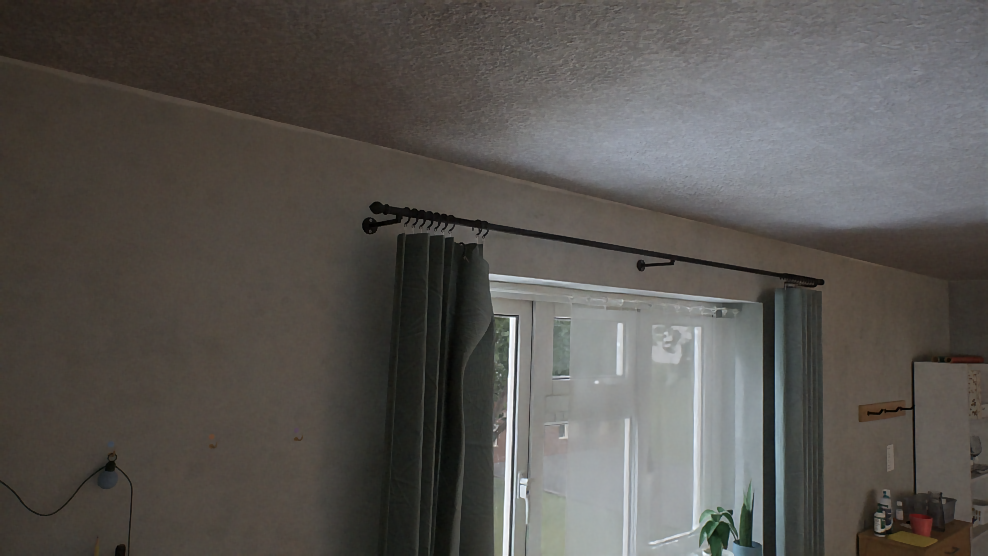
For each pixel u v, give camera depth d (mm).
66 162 1263
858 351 3672
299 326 1553
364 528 1642
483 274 1637
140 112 1350
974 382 4136
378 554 1545
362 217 1675
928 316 4459
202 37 1096
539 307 2351
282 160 1543
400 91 1316
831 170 1808
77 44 1142
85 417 1266
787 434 2808
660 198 2254
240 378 1459
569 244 2172
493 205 1963
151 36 1099
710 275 2719
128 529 1305
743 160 1738
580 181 2042
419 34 1057
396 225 1740
